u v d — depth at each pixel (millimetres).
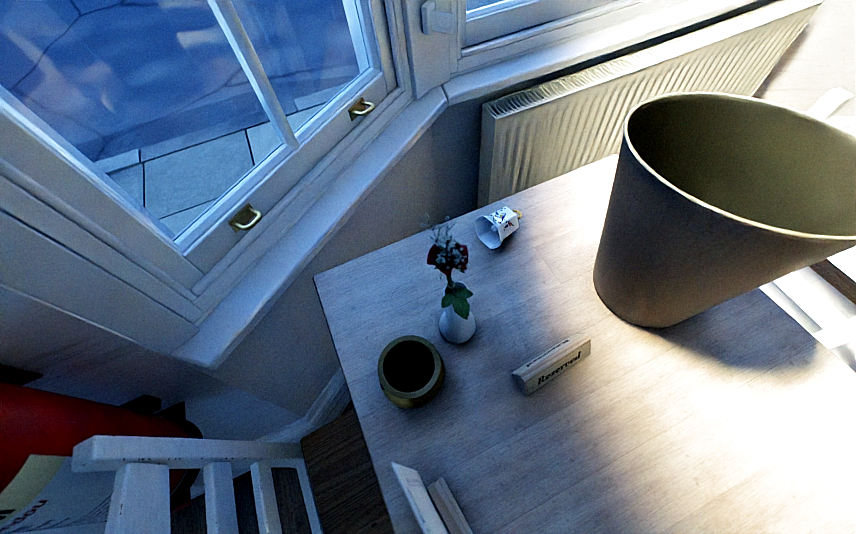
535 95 997
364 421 548
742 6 1092
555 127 1077
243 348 724
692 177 542
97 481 467
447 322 572
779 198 477
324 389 1115
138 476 445
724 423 519
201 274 591
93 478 461
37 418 408
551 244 697
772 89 1564
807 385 540
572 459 506
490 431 531
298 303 824
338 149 735
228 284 626
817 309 774
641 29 1010
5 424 377
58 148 389
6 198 350
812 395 532
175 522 1122
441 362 541
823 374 547
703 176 533
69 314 434
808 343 572
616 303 589
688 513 467
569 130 1121
